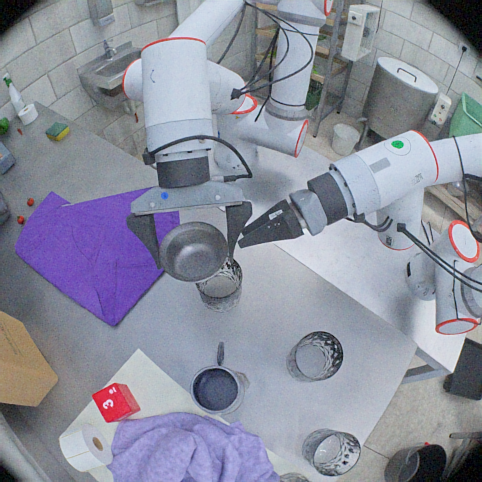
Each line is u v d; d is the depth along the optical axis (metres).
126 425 0.427
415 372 0.720
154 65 0.253
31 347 0.474
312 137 2.137
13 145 0.877
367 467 1.016
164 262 0.362
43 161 0.798
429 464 0.883
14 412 0.399
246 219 0.345
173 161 0.299
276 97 0.637
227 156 0.851
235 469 0.363
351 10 1.133
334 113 2.332
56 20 0.838
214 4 0.384
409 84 1.288
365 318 0.541
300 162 0.899
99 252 0.619
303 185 0.850
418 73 1.387
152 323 0.544
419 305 0.655
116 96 1.215
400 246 0.404
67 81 1.182
